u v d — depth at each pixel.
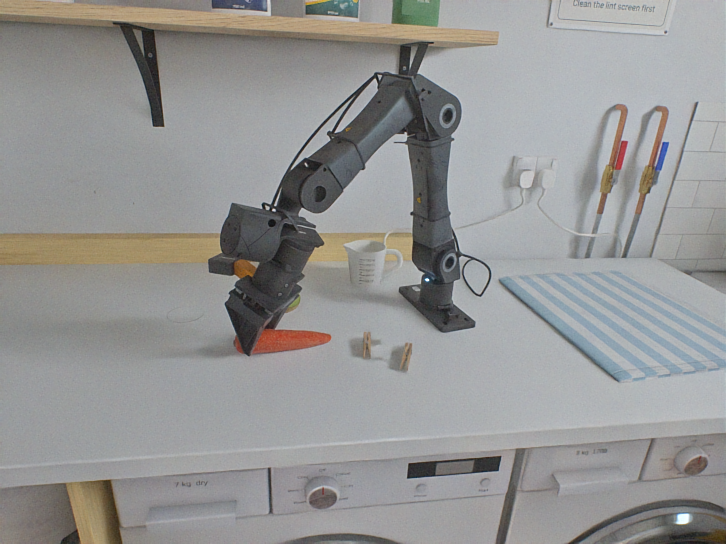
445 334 0.885
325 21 0.820
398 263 1.058
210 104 1.048
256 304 0.722
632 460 0.810
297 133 1.098
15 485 0.568
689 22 1.132
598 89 1.162
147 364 0.755
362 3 1.015
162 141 1.063
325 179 0.685
